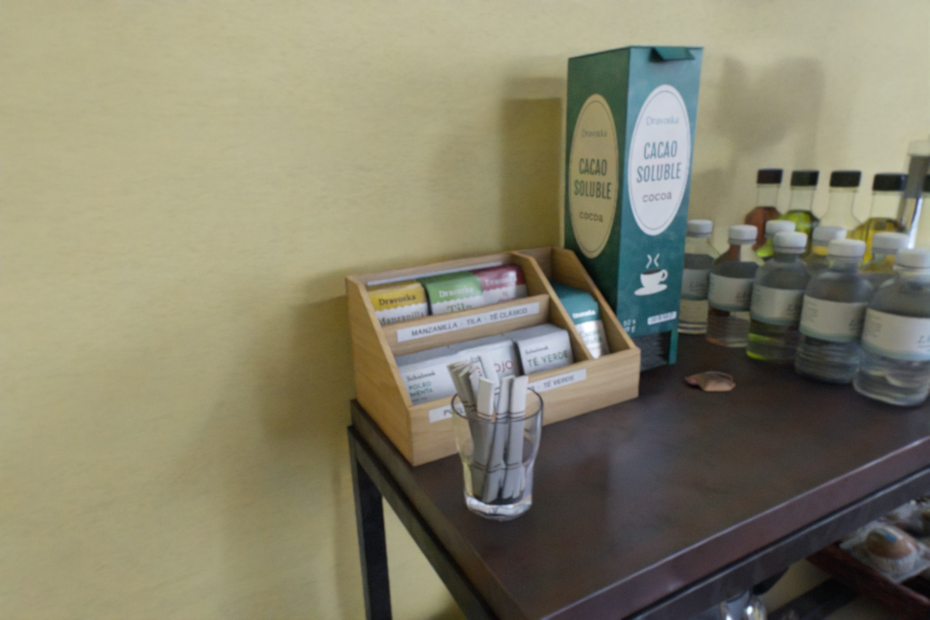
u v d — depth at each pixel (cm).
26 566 60.0
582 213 68.8
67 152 52.9
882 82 105.7
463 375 42.5
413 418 51.5
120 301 57.8
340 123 63.3
